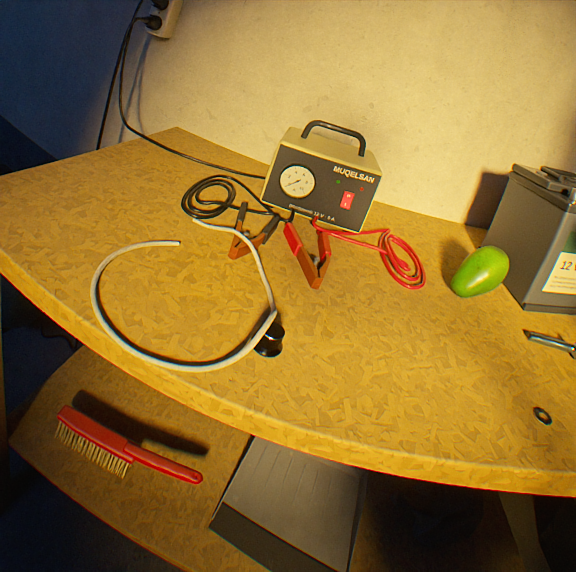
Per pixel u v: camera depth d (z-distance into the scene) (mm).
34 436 250
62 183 344
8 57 920
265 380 173
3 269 193
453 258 439
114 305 202
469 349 227
